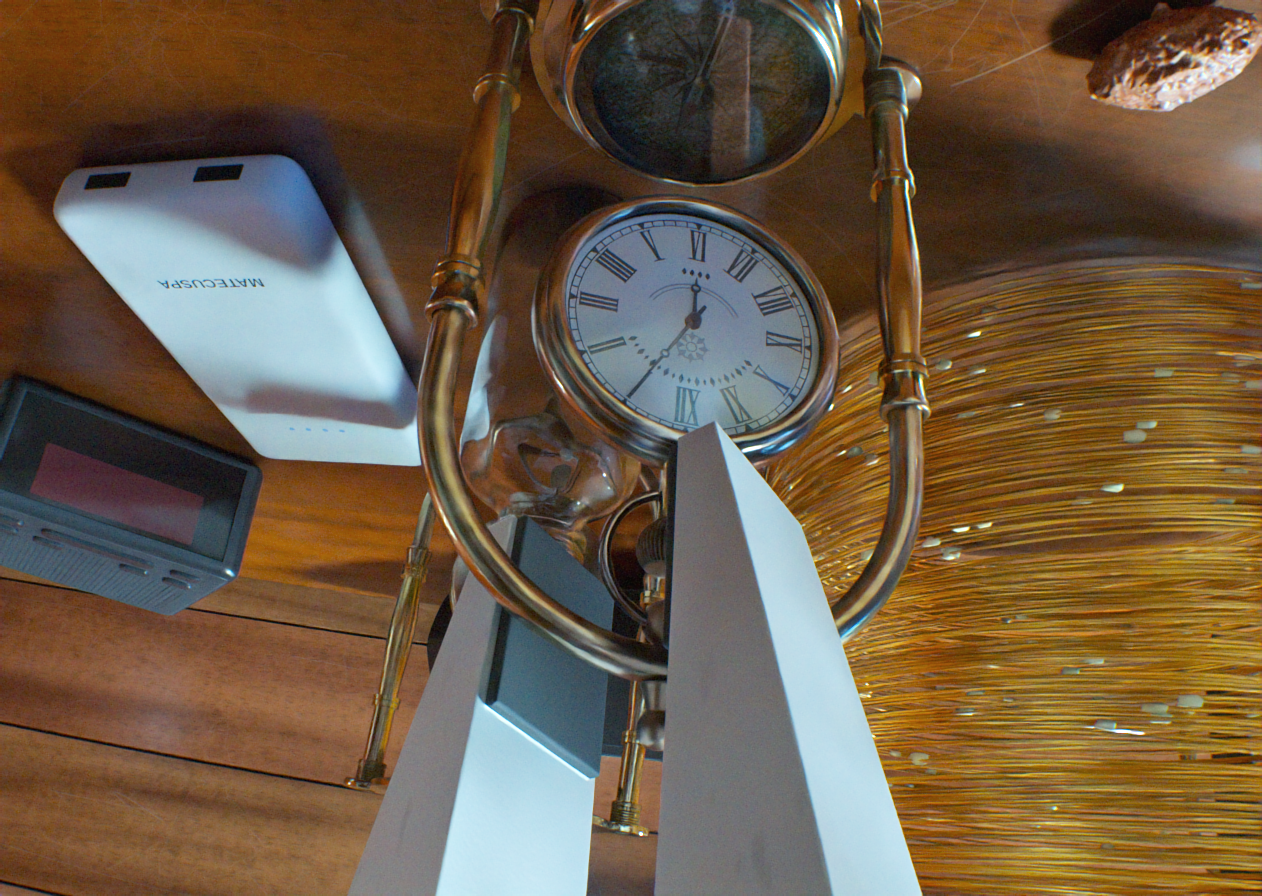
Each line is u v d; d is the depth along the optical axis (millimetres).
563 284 139
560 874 117
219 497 376
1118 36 151
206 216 216
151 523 357
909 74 166
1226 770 155
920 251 214
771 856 76
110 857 504
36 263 273
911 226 155
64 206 222
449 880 102
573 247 142
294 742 529
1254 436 176
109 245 232
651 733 119
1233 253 193
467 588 135
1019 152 180
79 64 196
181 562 362
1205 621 167
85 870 501
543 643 129
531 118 196
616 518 131
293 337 263
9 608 560
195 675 544
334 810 515
